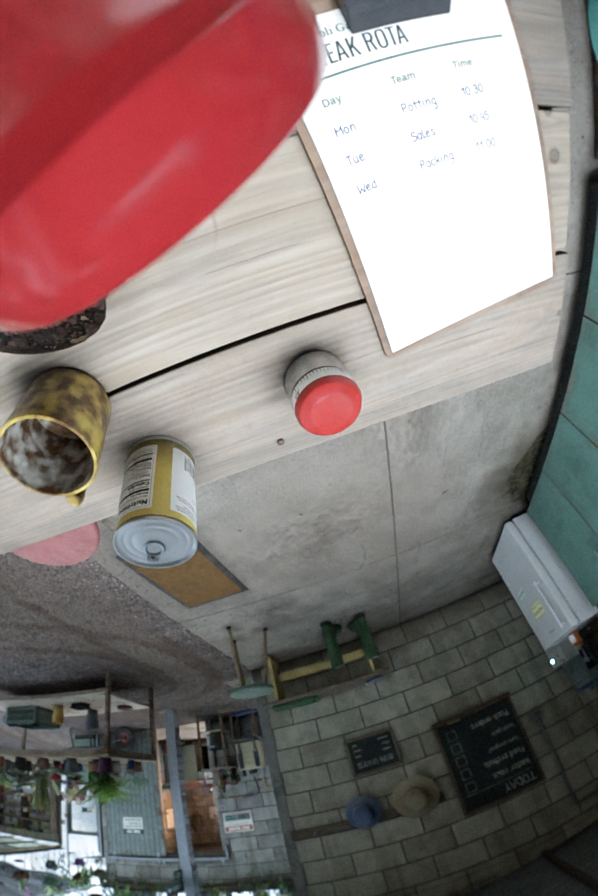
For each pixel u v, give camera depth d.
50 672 2.545
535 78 0.188
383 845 1.828
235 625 2.381
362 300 0.320
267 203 0.244
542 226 0.281
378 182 0.241
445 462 1.684
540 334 0.376
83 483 0.283
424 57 0.176
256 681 3.076
